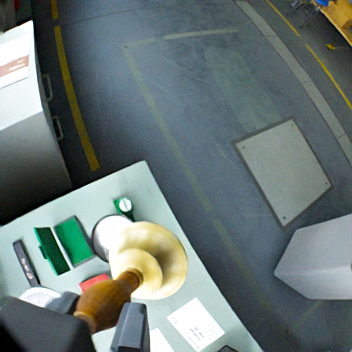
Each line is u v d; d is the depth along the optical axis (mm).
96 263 402
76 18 1476
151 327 395
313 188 1781
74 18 1468
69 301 94
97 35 1502
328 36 3004
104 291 104
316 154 1927
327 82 2433
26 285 315
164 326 406
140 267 179
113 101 1389
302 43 2549
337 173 1962
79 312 81
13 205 829
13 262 318
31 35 563
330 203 1807
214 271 1279
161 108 1508
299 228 1605
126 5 1722
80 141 1224
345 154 2102
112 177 477
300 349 1265
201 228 1343
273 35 2349
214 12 2117
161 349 380
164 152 1415
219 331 441
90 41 1461
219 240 1358
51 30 1348
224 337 440
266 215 1538
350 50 3181
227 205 1456
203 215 1375
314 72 2393
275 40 2322
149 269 182
